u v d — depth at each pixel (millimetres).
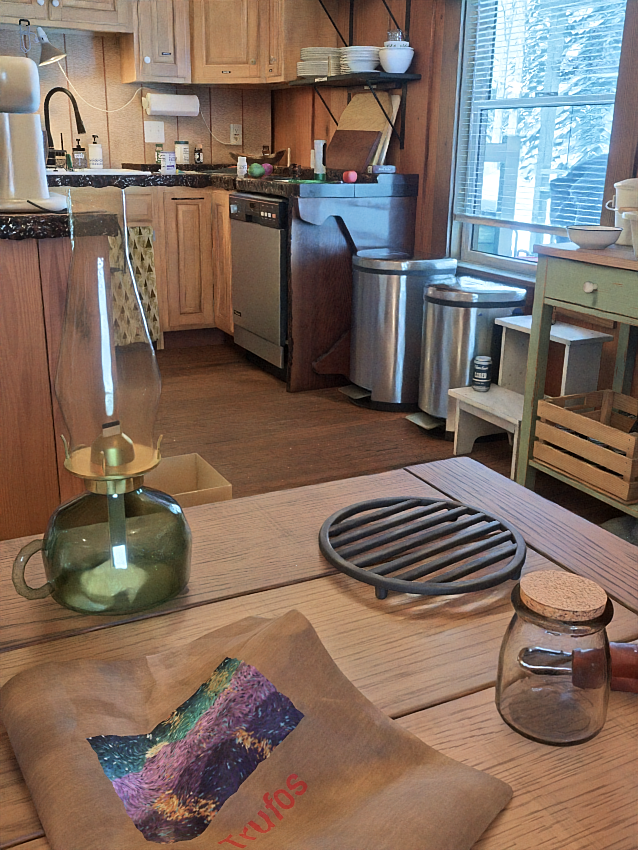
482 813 448
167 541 763
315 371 3927
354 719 497
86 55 4600
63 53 4218
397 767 488
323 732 485
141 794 463
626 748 510
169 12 4429
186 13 4482
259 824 445
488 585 667
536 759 500
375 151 3946
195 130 4980
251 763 462
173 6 4429
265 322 4011
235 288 4299
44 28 4467
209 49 4496
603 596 501
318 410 3678
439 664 590
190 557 734
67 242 2063
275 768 467
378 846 410
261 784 457
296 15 4221
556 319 3208
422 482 906
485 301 3120
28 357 2100
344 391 3754
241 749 464
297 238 3718
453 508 809
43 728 489
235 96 5030
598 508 2727
